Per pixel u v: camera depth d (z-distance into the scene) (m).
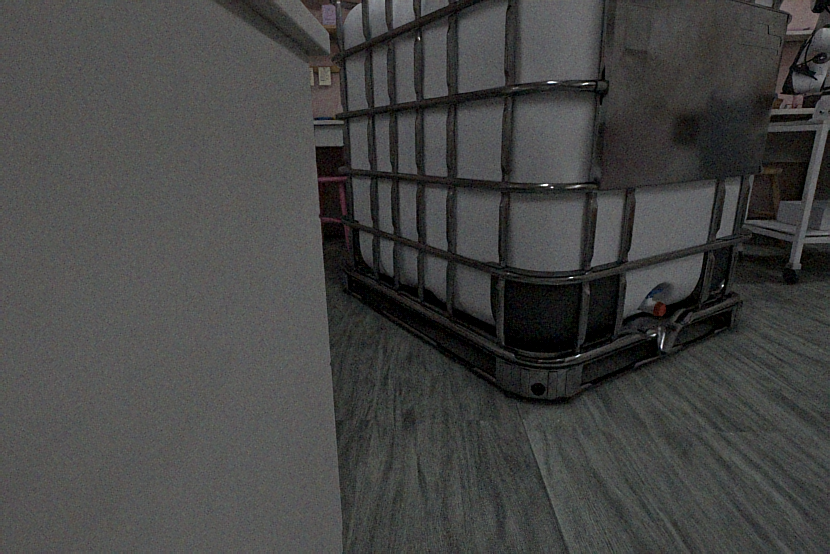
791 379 1.242
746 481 0.880
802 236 1.978
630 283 1.228
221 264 0.292
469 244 1.268
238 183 0.319
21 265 0.149
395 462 0.948
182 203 0.246
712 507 0.820
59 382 0.164
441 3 1.212
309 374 0.504
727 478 0.888
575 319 1.143
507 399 1.170
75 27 0.173
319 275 0.555
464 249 1.291
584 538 0.760
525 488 0.871
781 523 0.785
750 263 2.368
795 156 2.978
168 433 0.231
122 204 0.198
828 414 1.085
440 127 1.299
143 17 0.215
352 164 1.834
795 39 2.791
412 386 1.242
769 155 2.982
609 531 0.773
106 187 0.188
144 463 0.211
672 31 1.034
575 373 1.126
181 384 0.243
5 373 0.143
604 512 0.812
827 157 2.868
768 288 1.978
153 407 0.219
